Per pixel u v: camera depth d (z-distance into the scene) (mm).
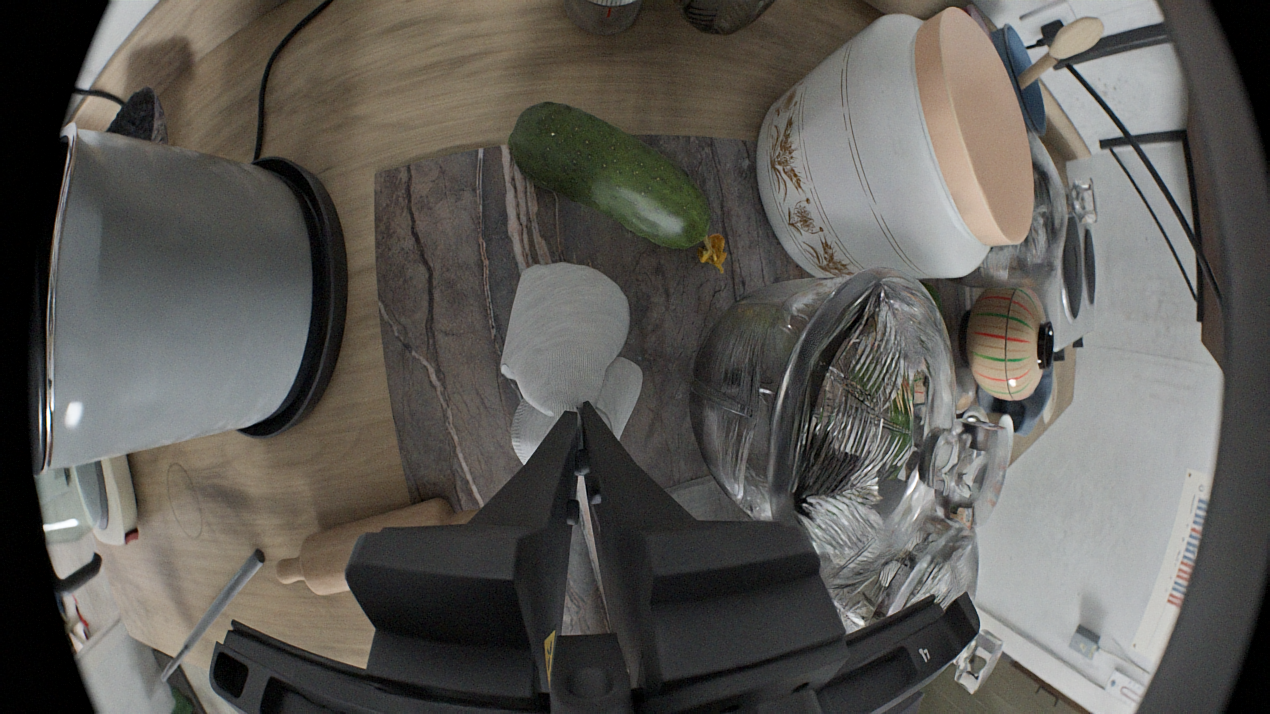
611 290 174
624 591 70
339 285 191
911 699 1091
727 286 282
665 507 77
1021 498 839
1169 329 318
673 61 252
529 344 154
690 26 252
